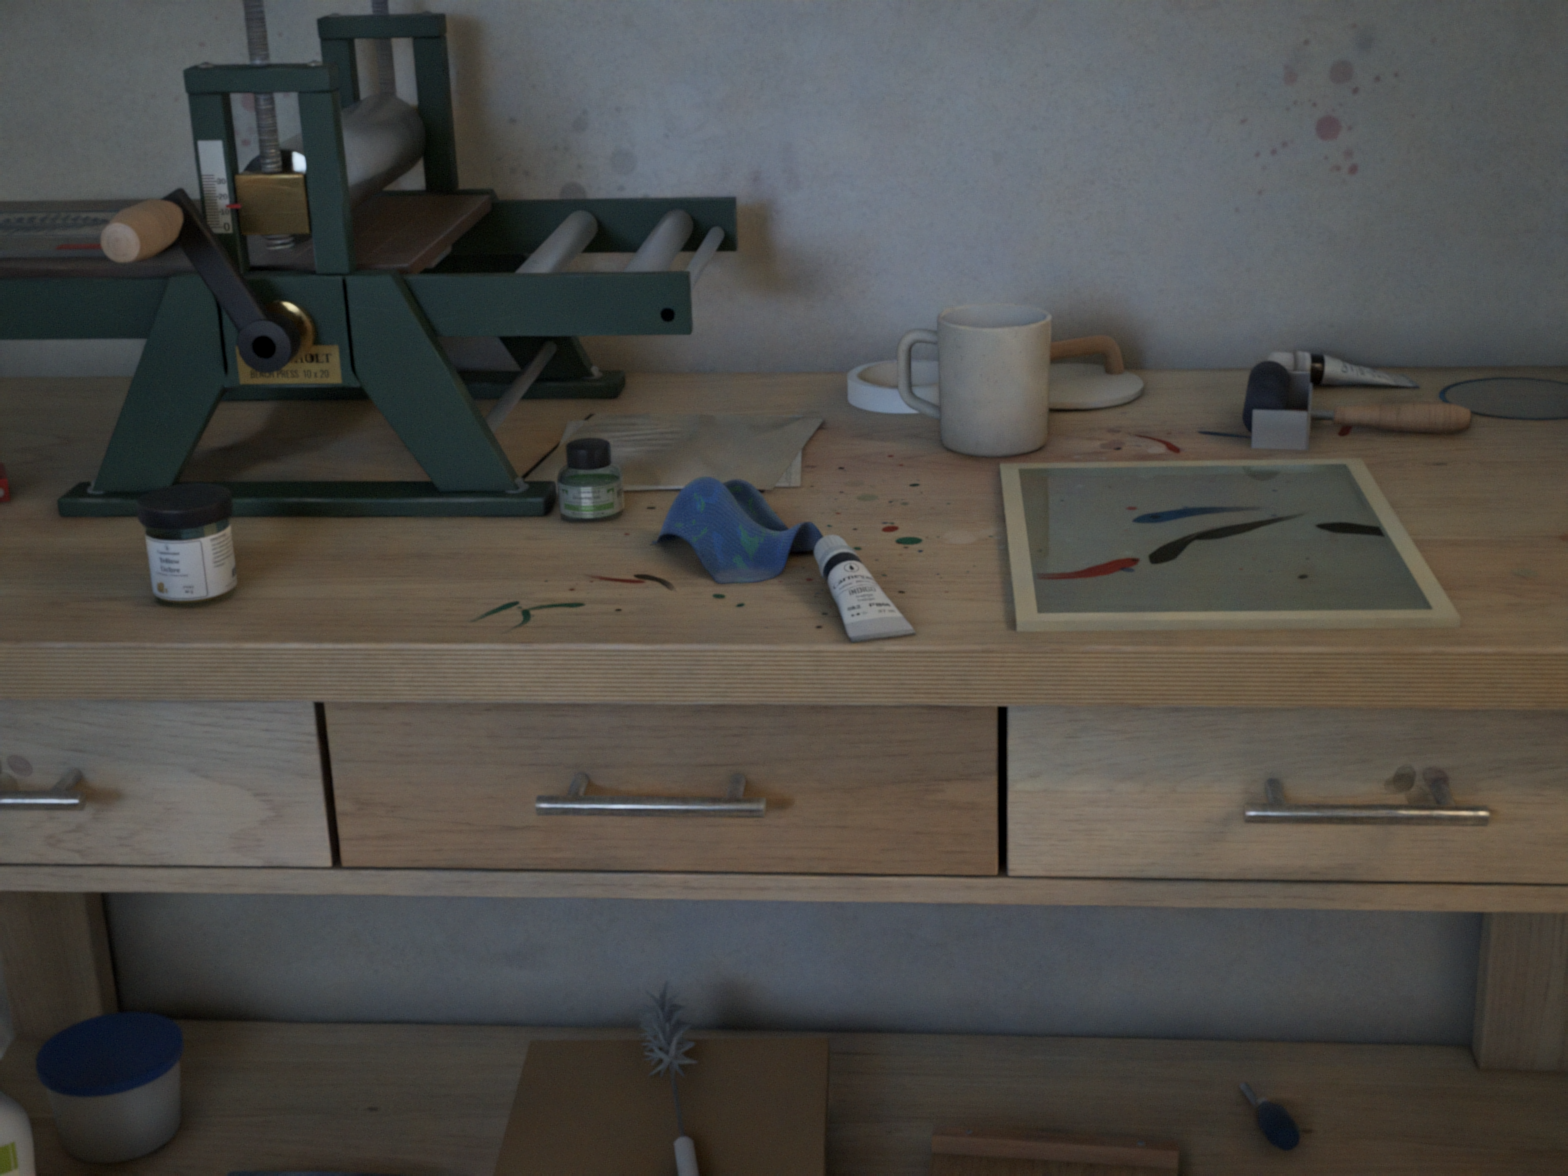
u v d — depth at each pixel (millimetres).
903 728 1349
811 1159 1763
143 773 1404
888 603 1325
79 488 1577
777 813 1376
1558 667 1258
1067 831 1363
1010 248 1830
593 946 2082
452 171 1772
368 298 1500
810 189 1828
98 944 2086
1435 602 1311
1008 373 1603
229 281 1460
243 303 1464
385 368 1516
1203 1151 1882
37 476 1656
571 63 1810
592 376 1818
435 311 1518
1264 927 2016
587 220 1738
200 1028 2116
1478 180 1780
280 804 1403
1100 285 1834
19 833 1426
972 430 1622
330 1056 2062
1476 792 1331
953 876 1383
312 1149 1924
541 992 2104
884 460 1631
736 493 1469
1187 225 1811
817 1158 1764
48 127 1866
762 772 1367
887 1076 2002
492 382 1817
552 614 1354
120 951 2128
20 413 1824
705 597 1373
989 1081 1990
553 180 1844
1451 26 1742
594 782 1379
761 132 1816
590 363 1826
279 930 2105
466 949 2095
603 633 1321
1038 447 1637
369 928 2096
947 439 1643
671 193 1839
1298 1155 1873
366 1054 2064
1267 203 1800
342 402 1827
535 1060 1910
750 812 1328
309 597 1395
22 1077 2046
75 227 1647
